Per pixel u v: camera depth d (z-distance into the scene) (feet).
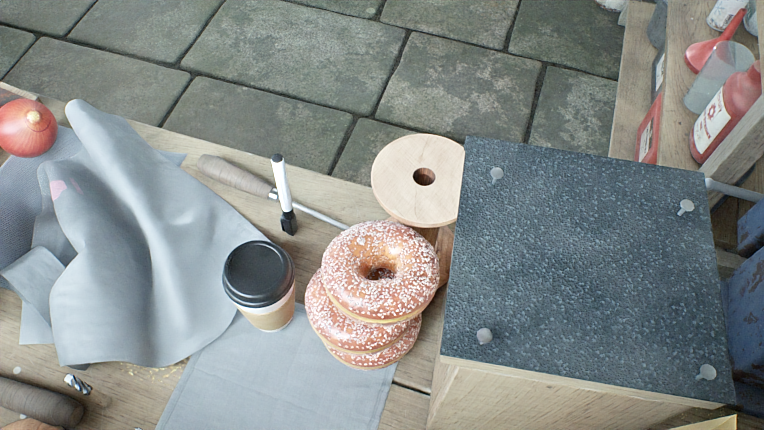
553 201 1.293
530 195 1.301
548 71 6.650
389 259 1.686
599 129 6.195
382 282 1.562
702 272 1.205
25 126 2.084
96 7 7.132
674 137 4.008
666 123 4.075
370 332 1.623
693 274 1.203
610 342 1.122
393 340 1.661
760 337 1.667
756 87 3.376
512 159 1.353
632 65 6.151
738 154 2.782
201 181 2.227
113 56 6.659
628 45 6.316
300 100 6.382
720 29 4.605
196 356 1.860
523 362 1.099
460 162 1.700
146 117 6.176
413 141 1.738
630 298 1.172
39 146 2.158
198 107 6.258
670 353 1.112
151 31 6.892
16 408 1.691
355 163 5.890
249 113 6.216
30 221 2.118
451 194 1.640
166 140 2.330
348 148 5.995
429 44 6.830
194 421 1.753
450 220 1.597
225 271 1.624
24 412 1.689
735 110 3.446
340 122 6.168
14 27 6.982
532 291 1.177
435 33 6.968
